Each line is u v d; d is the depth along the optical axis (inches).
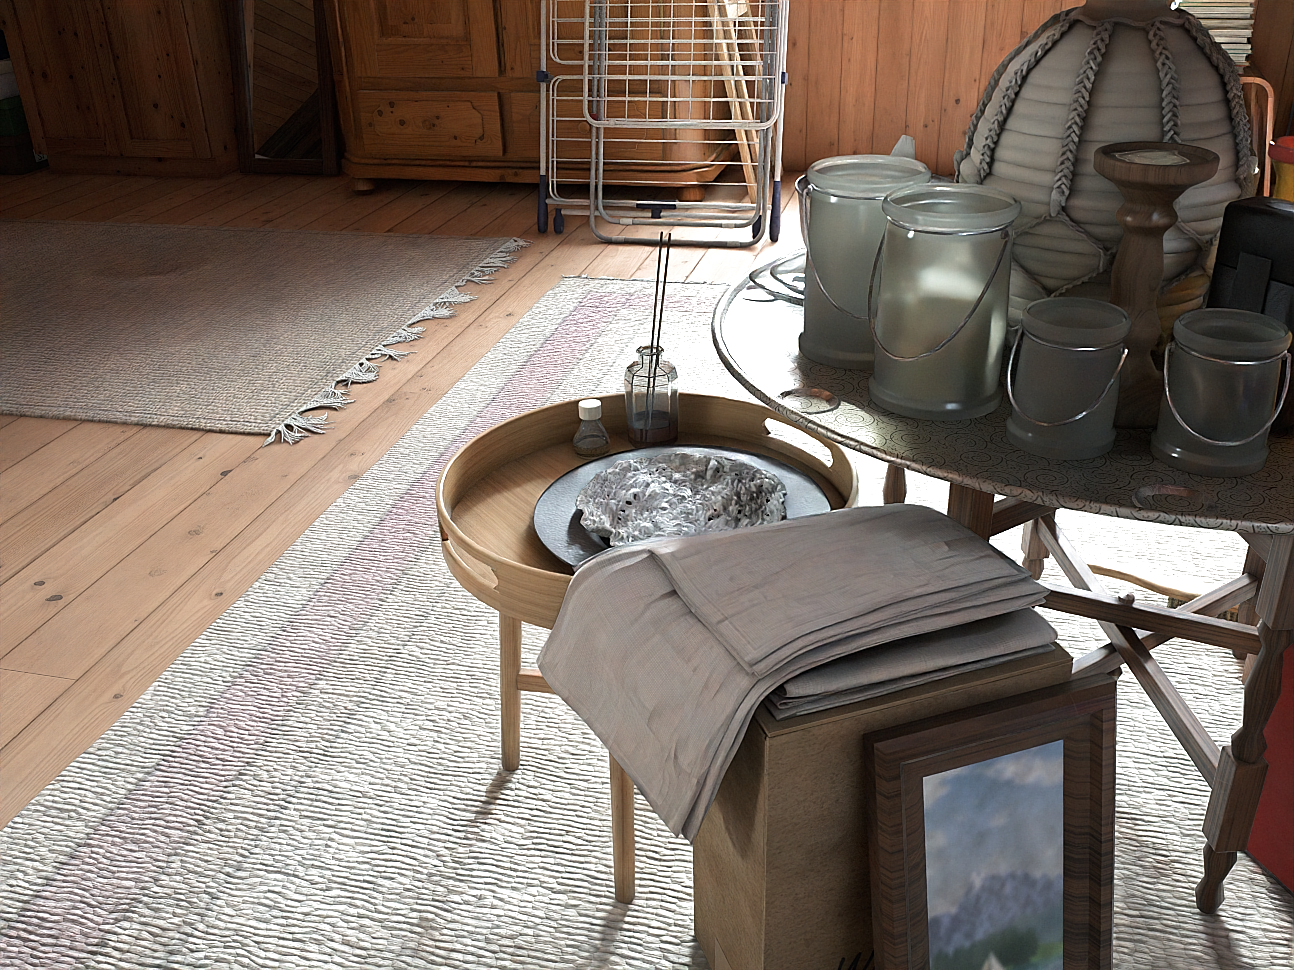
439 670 64.18
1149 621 53.95
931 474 36.95
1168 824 52.33
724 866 41.95
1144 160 37.97
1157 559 71.86
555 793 55.36
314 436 92.12
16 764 58.71
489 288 123.36
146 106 168.92
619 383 98.97
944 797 37.51
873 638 35.45
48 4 165.49
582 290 121.02
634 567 40.28
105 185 171.58
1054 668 37.96
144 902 50.18
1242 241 38.44
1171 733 57.70
